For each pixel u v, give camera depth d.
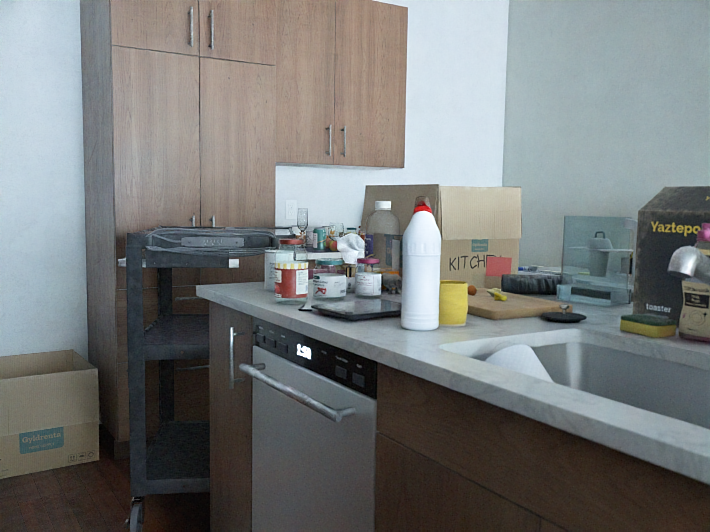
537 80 4.680
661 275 1.578
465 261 2.111
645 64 3.993
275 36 3.320
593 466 0.933
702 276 1.163
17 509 2.667
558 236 4.576
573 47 4.418
